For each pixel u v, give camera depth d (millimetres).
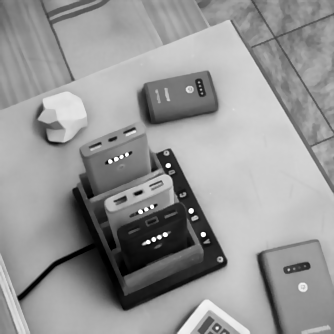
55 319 775
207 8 2029
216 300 779
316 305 758
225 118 870
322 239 805
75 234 814
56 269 798
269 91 884
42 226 819
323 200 824
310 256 780
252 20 2008
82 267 798
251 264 795
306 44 1971
